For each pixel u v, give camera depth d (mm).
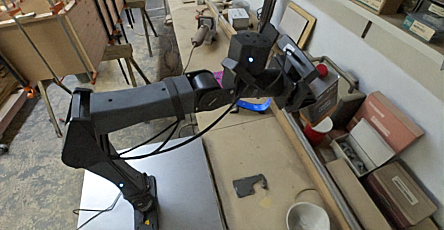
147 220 583
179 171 706
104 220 585
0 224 1305
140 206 540
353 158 755
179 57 2767
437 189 588
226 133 846
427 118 591
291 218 607
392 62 676
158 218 597
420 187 645
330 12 917
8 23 1021
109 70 2598
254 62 347
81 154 311
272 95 421
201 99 349
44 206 1418
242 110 930
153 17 3396
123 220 588
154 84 349
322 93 465
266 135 838
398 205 559
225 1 1788
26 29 1097
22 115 2062
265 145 806
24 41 1144
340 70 782
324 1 936
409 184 602
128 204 623
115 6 1952
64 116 2055
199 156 747
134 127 1963
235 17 1380
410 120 612
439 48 367
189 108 357
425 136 606
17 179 1555
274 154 778
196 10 1691
